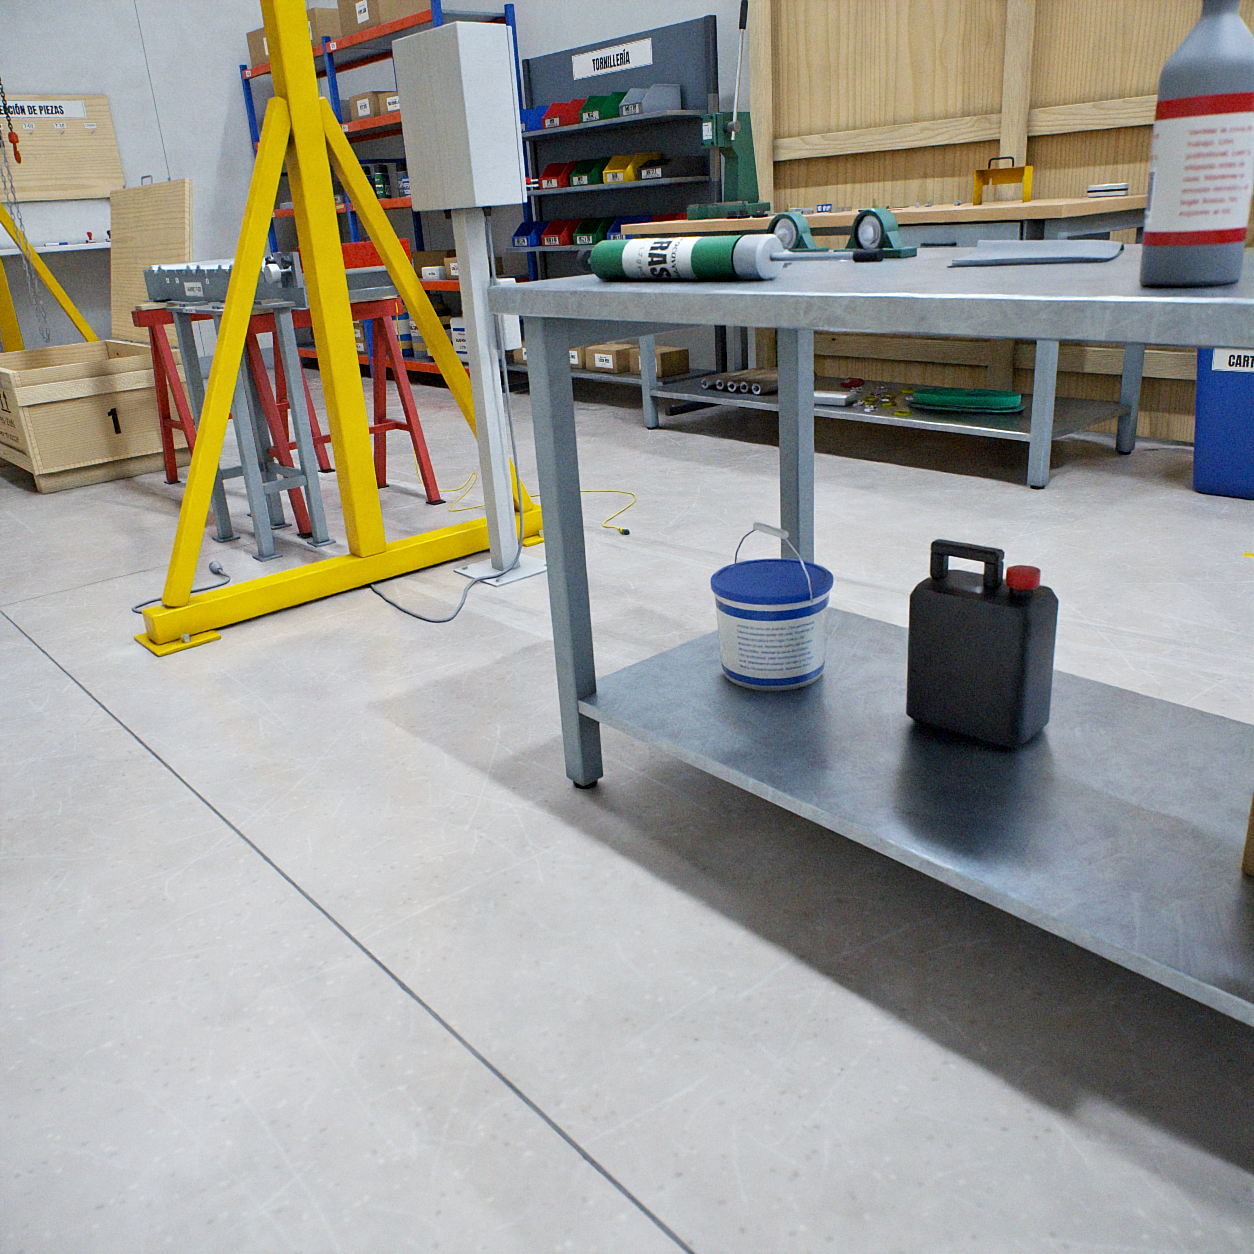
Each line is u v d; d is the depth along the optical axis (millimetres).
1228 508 3237
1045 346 3403
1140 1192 1095
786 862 1676
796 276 1422
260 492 3331
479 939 1547
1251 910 1216
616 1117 1229
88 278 7074
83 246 6515
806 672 1828
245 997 1463
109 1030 1420
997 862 1333
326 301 2788
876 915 1539
